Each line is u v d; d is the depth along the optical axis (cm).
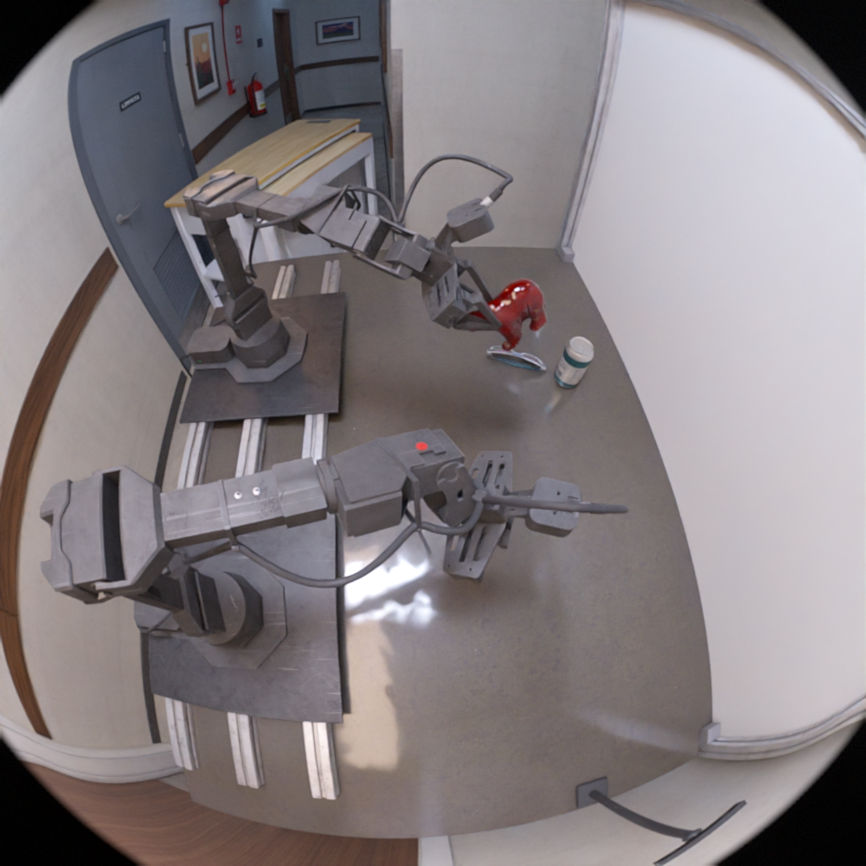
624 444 81.0
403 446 32.5
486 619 62.2
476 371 90.9
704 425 63.9
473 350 94.4
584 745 48.2
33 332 79.3
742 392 52.7
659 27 37.0
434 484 32.7
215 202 46.1
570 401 86.9
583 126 151.4
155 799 45.9
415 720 52.4
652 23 38.0
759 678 37.7
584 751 47.5
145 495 24.4
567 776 44.8
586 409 85.8
